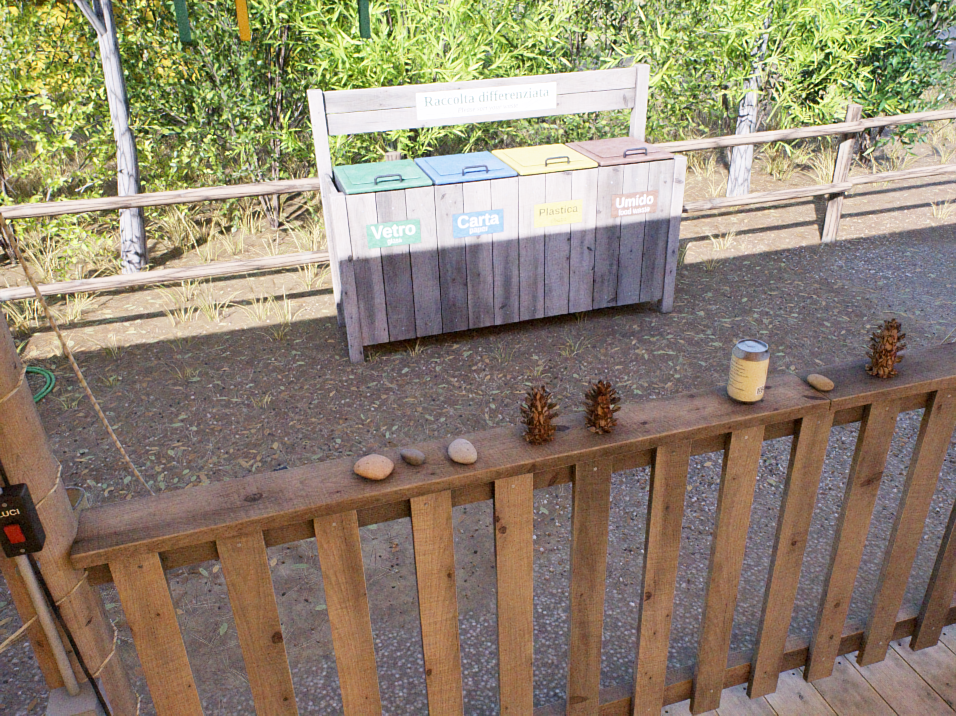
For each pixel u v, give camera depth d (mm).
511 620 1527
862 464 1621
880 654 1961
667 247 3856
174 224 5596
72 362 1552
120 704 1341
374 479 1287
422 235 3460
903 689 1991
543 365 3455
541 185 3519
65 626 1184
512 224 3563
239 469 2917
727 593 1683
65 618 1212
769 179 6184
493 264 3627
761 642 1798
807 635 1919
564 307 3844
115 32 4220
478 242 3554
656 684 1754
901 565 1819
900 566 1820
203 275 3759
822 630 1845
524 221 3574
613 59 5358
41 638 1217
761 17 4977
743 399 1461
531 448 1367
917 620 1968
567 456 1353
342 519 1300
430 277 3562
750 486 1554
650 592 1610
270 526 1238
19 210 3411
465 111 3712
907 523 1754
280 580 2393
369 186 3305
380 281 3500
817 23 5486
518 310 3776
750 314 3980
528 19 4740
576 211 3625
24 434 1082
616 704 1774
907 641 2123
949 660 2066
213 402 3362
